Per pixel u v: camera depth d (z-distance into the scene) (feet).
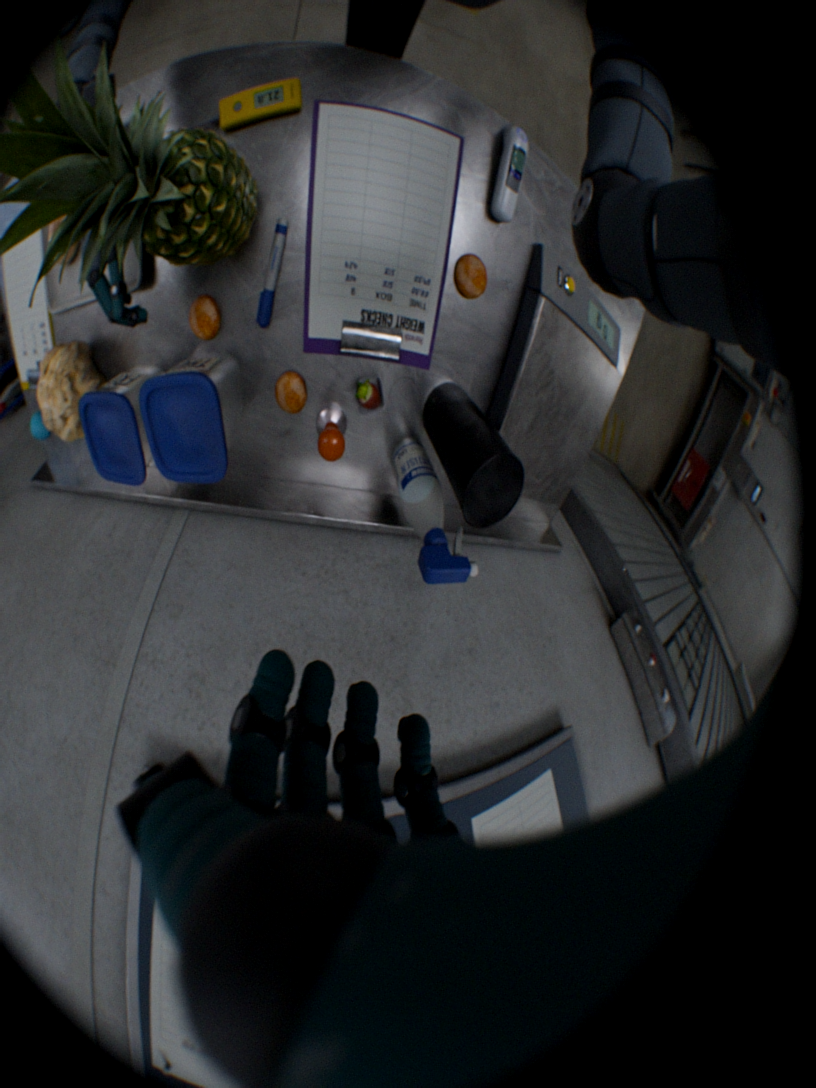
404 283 1.031
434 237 0.889
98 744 0.584
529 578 1.618
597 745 0.812
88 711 0.640
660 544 2.705
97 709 0.666
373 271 1.003
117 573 1.081
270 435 1.509
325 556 1.455
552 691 1.065
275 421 1.458
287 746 0.235
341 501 1.663
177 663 0.924
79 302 0.764
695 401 2.869
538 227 0.754
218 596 1.174
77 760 0.499
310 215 0.848
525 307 0.979
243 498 1.527
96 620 0.890
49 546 0.997
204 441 1.046
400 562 1.521
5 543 0.827
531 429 1.255
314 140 0.641
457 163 0.662
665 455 4.513
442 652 1.192
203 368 0.962
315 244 0.925
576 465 1.388
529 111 1.194
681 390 2.951
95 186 0.169
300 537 1.508
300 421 1.468
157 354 1.135
